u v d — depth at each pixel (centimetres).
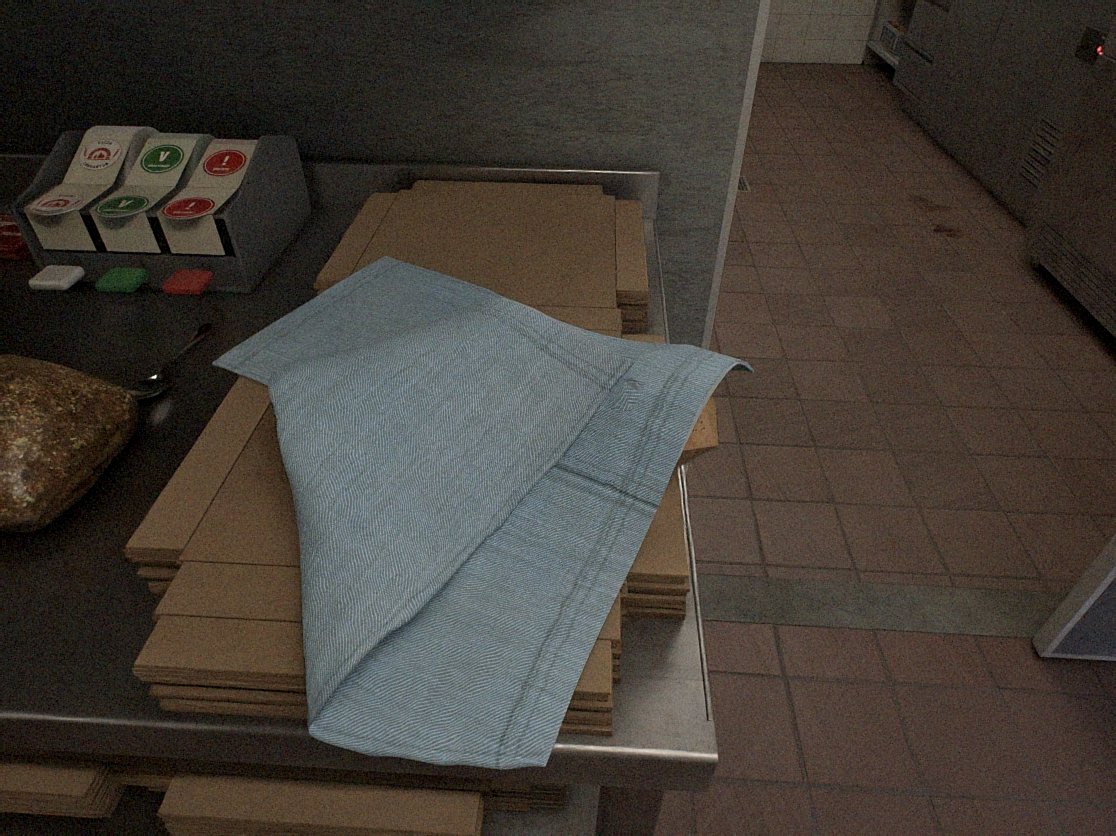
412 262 70.2
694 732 38.2
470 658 36.4
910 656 141.3
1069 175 235.5
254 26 78.8
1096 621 131.2
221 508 44.7
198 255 72.1
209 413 58.9
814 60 500.5
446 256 71.2
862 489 177.2
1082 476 181.0
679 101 81.2
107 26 79.7
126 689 40.0
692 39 77.0
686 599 44.9
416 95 82.6
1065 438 192.4
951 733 129.3
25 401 48.1
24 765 65.1
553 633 37.6
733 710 132.4
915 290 254.0
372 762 39.8
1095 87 225.0
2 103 86.1
